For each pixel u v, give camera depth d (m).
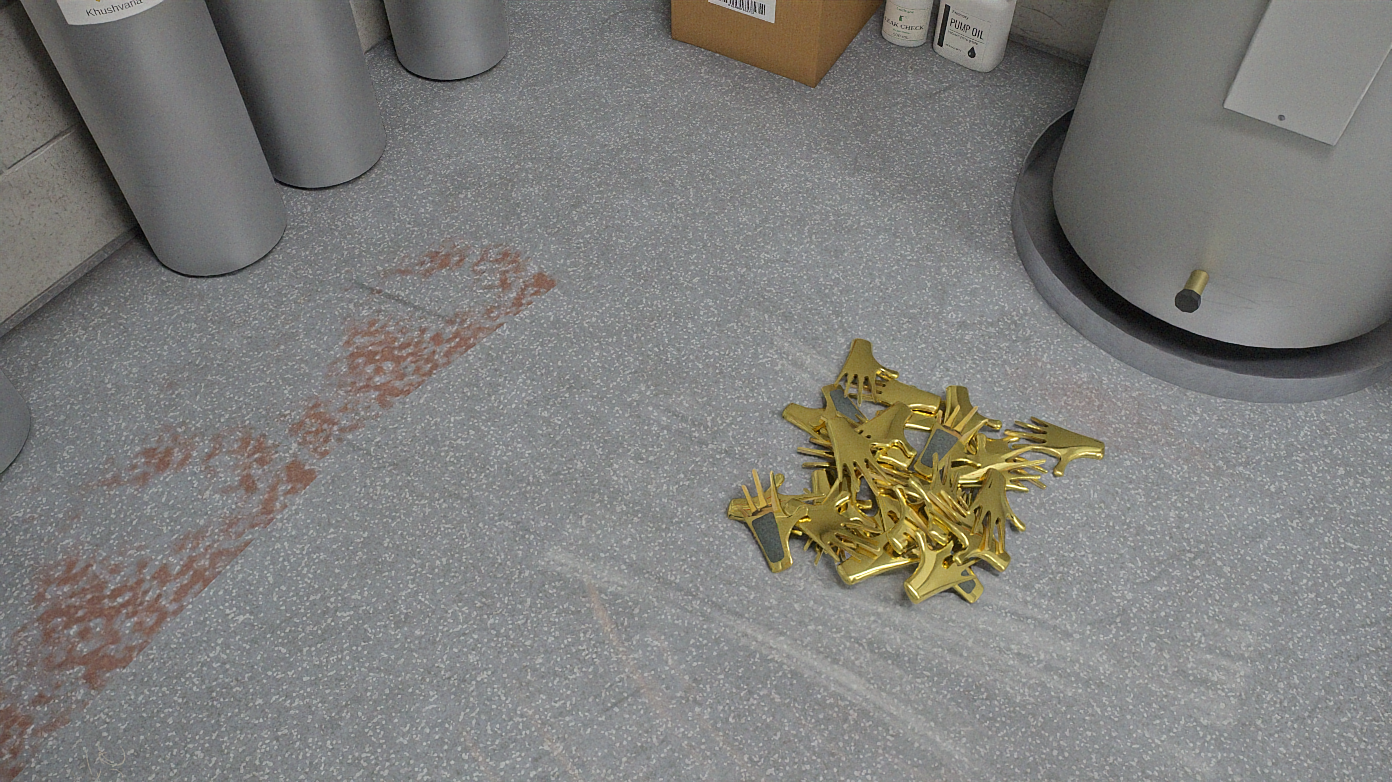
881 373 1.623
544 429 1.559
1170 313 1.593
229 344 1.648
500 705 1.320
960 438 1.519
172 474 1.510
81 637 1.367
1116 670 1.351
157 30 1.411
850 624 1.385
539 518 1.473
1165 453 1.543
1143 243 1.554
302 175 1.813
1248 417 1.581
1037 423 1.572
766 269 1.746
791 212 1.823
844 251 1.771
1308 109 1.276
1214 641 1.375
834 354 1.644
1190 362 1.571
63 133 1.617
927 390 1.605
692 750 1.289
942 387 1.609
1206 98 1.362
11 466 1.516
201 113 1.522
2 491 1.492
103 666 1.344
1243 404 1.594
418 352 1.640
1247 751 1.293
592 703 1.322
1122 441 1.554
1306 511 1.488
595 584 1.416
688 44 2.091
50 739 1.291
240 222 1.671
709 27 2.037
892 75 2.040
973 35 1.998
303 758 1.280
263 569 1.425
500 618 1.387
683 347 1.650
